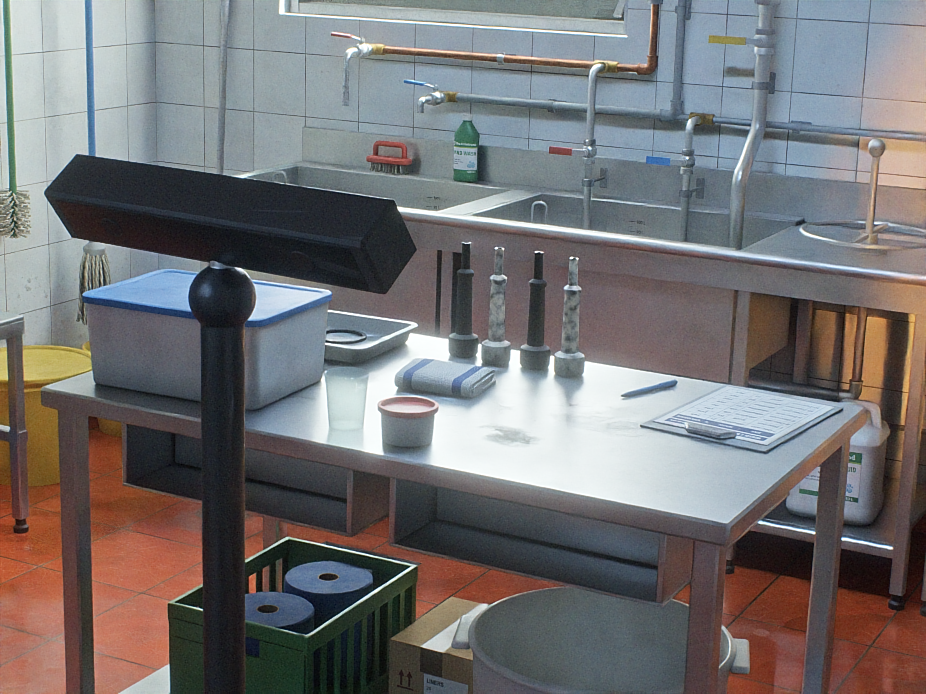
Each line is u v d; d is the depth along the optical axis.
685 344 4.506
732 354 4.470
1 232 5.242
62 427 3.019
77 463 3.027
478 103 5.295
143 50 5.783
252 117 5.703
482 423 2.865
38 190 5.431
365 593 3.308
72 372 5.068
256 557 3.391
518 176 5.258
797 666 4.022
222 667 0.743
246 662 3.100
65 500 3.051
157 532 4.746
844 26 4.715
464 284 3.245
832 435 2.857
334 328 3.443
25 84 5.312
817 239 4.365
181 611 3.146
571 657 3.203
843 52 4.731
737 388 3.095
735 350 4.427
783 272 4.310
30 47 5.309
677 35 4.893
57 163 5.490
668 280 4.462
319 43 5.523
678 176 5.012
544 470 2.637
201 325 0.712
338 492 2.985
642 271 4.492
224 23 5.643
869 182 4.770
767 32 4.715
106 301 2.957
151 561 4.541
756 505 2.527
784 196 4.872
